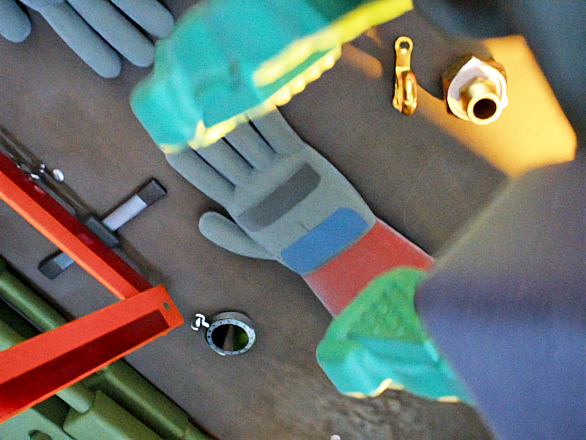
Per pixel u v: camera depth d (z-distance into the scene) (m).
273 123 0.521
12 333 0.599
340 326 0.162
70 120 0.551
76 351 0.494
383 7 0.086
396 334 0.144
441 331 0.053
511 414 0.053
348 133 0.549
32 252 0.629
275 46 0.108
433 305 0.052
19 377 0.440
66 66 0.525
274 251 0.583
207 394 0.730
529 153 0.553
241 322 0.651
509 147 0.551
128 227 0.609
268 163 0.541
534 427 0.052
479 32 0.074
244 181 0.551
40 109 0.546
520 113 0.534
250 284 0.641
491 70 0.495
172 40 0.131
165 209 0.597
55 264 0.628
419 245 0.609
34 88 0.536
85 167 0.575
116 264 0.599
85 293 0.655
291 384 0.716
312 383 0.714
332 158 0.563
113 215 0.595
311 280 0.602
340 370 0.157
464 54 0.509
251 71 0.116
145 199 0.584
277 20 0.104
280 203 0.551
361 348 0.156
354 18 0.091
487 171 0.564
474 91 0.481
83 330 0.512
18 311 0.672
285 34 0.105
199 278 0.639
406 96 0.472
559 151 0.551
